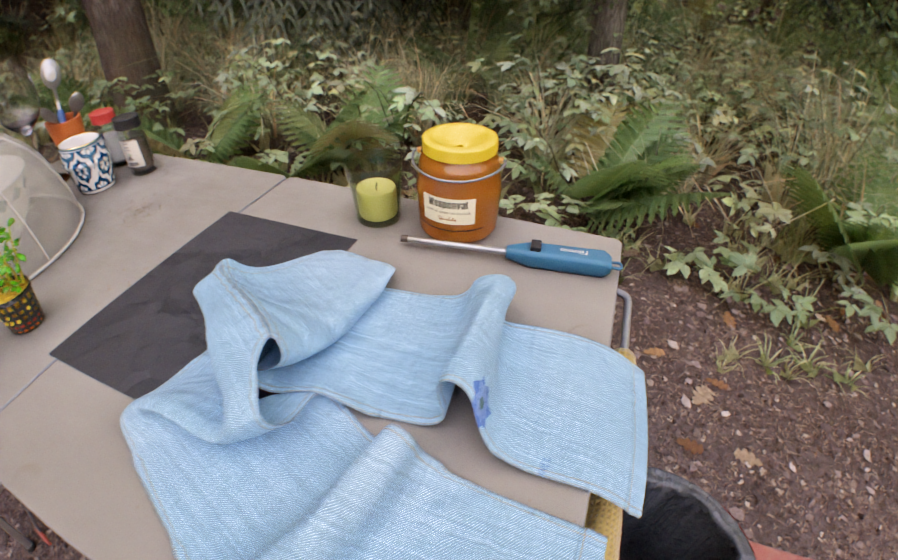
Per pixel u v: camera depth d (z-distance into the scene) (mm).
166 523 303
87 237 593
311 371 407
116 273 530
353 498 271
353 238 588
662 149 2024
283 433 364
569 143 2360
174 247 573
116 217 633
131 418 353
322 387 384
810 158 2047
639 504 341
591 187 1983
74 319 467
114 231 604
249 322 369
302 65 3541
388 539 299
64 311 477
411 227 609
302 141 2391
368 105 2322
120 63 2599
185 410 344
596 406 385
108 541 291
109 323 462
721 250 1720
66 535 290
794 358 1471
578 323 468
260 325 365
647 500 665
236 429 313
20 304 428
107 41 2511
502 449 345
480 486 335
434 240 557
